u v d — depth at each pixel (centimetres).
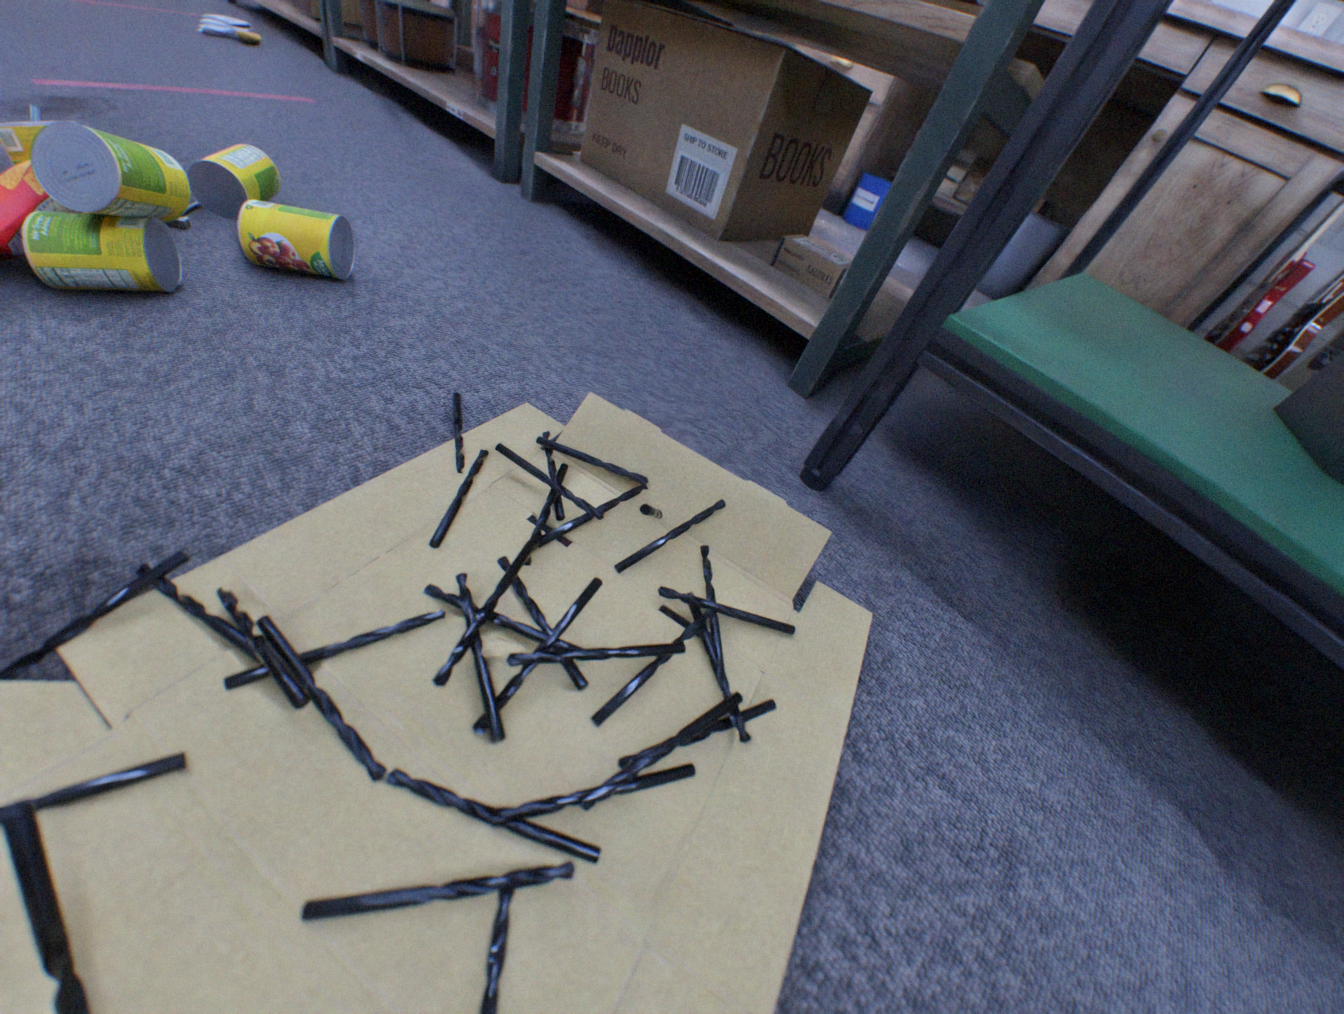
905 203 49.9
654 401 56.9
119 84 89.4
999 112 48.7
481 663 26.6
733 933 21.6
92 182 36.9
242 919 16.9
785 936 21.9
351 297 55.1
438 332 54.8
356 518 33.3
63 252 39.1
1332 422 48.0
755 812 26.1
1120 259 134.0
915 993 23.5
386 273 61.2
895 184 49.9
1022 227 151.5
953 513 58.2
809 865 24.7
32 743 18.1
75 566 26.5
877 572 46.7
